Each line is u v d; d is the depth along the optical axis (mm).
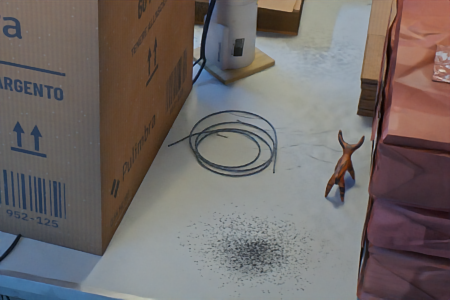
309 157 2324
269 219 2188
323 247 2127
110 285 2065
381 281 1977
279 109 2446
